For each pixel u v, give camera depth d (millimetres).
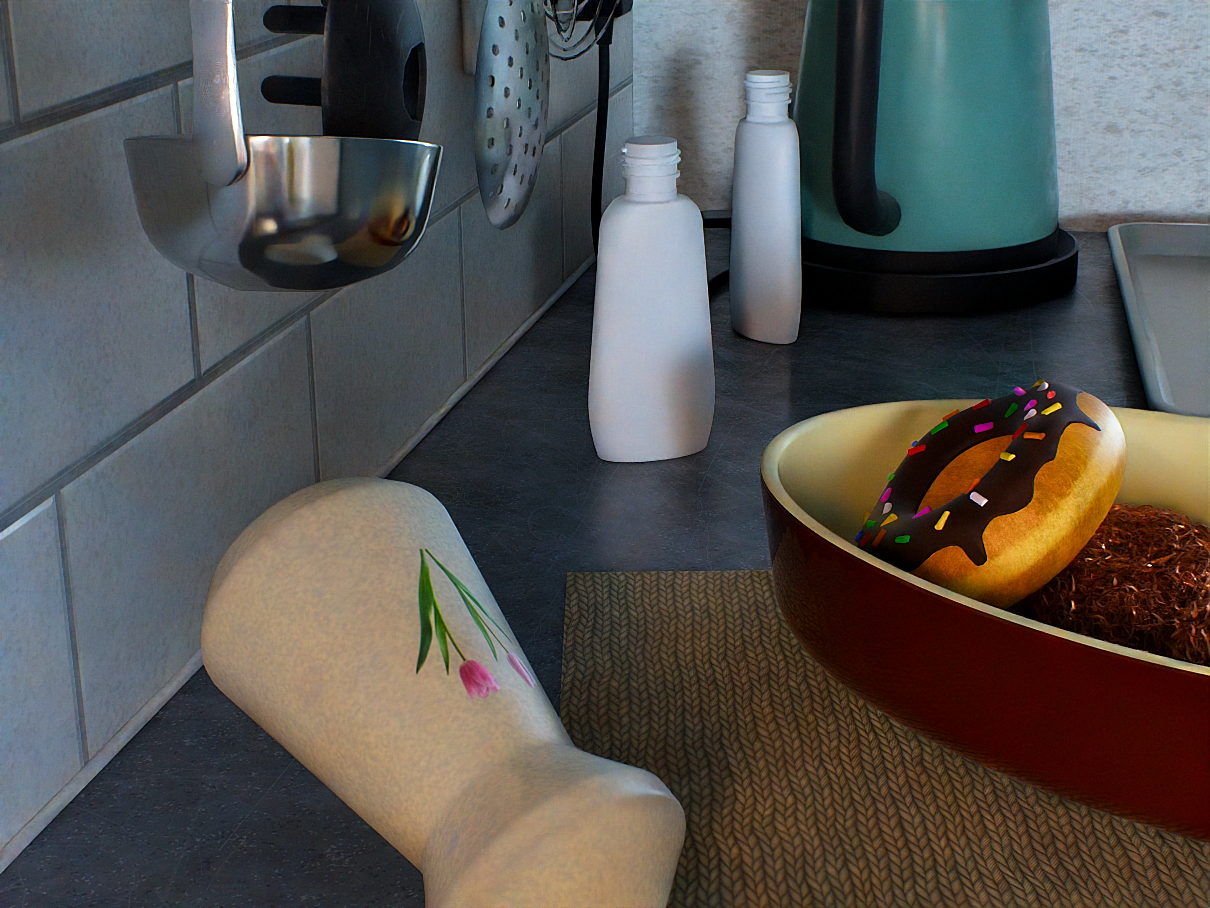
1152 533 633
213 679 506
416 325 876
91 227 572
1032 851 532
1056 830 543
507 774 453
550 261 1108
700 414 853
